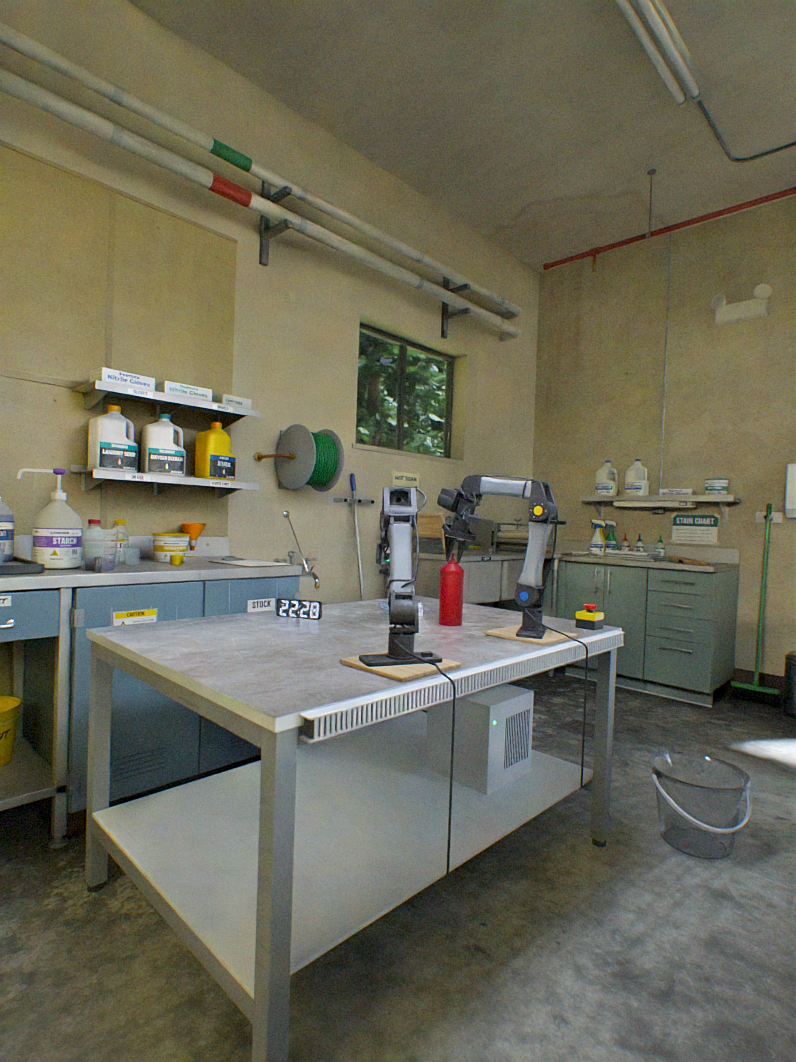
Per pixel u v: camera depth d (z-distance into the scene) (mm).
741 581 3906
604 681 1947
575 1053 1181
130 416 2540
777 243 3785
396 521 1470
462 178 3672
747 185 3630
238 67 2820
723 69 2723
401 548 1425
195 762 2154
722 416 4000
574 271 4781
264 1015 997
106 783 1639
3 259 2177
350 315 3452
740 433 3922
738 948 1496
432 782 1880
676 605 3602
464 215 4115
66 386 2344
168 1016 1234
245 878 1347
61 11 2288
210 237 2781
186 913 1221
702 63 2692
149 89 2549
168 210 2622
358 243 3477
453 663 1341
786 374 3743
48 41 2260
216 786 1799
